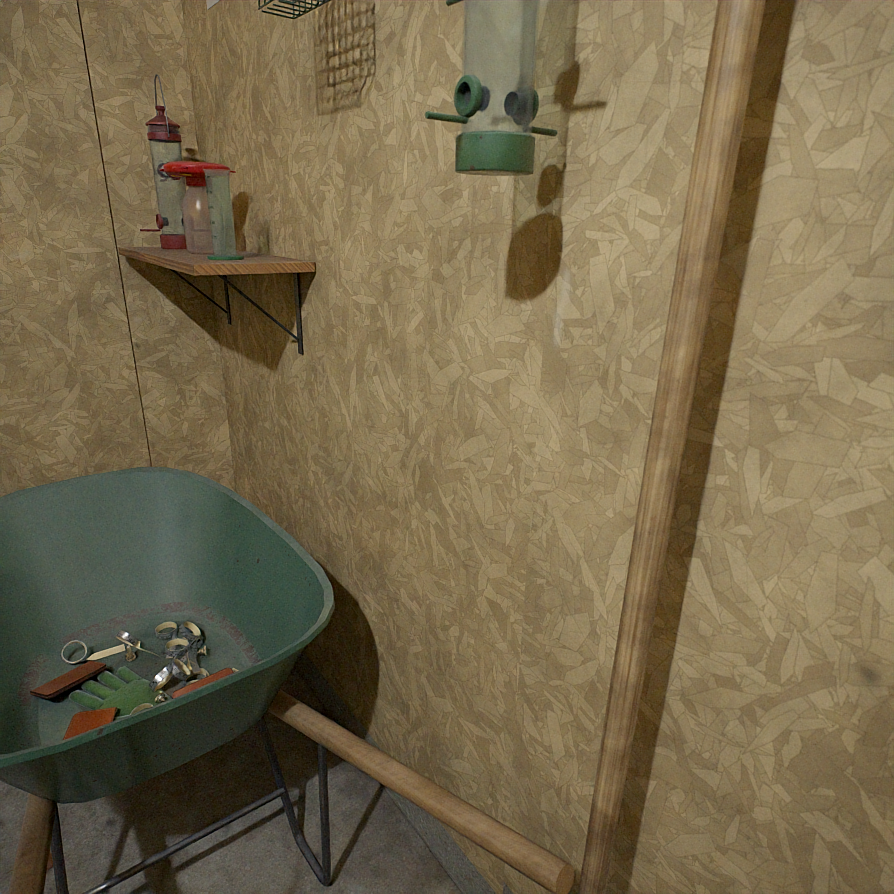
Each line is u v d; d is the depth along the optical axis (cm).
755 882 63.4
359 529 122.9
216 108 139.9
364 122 93.4
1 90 130.0
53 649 121.3
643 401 62.9
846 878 55.4
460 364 86.1
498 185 73.4
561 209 66.5
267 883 117.9
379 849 124.7
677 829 70.6
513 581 86.1
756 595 57.1
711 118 41.7
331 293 112.8
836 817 55.1
